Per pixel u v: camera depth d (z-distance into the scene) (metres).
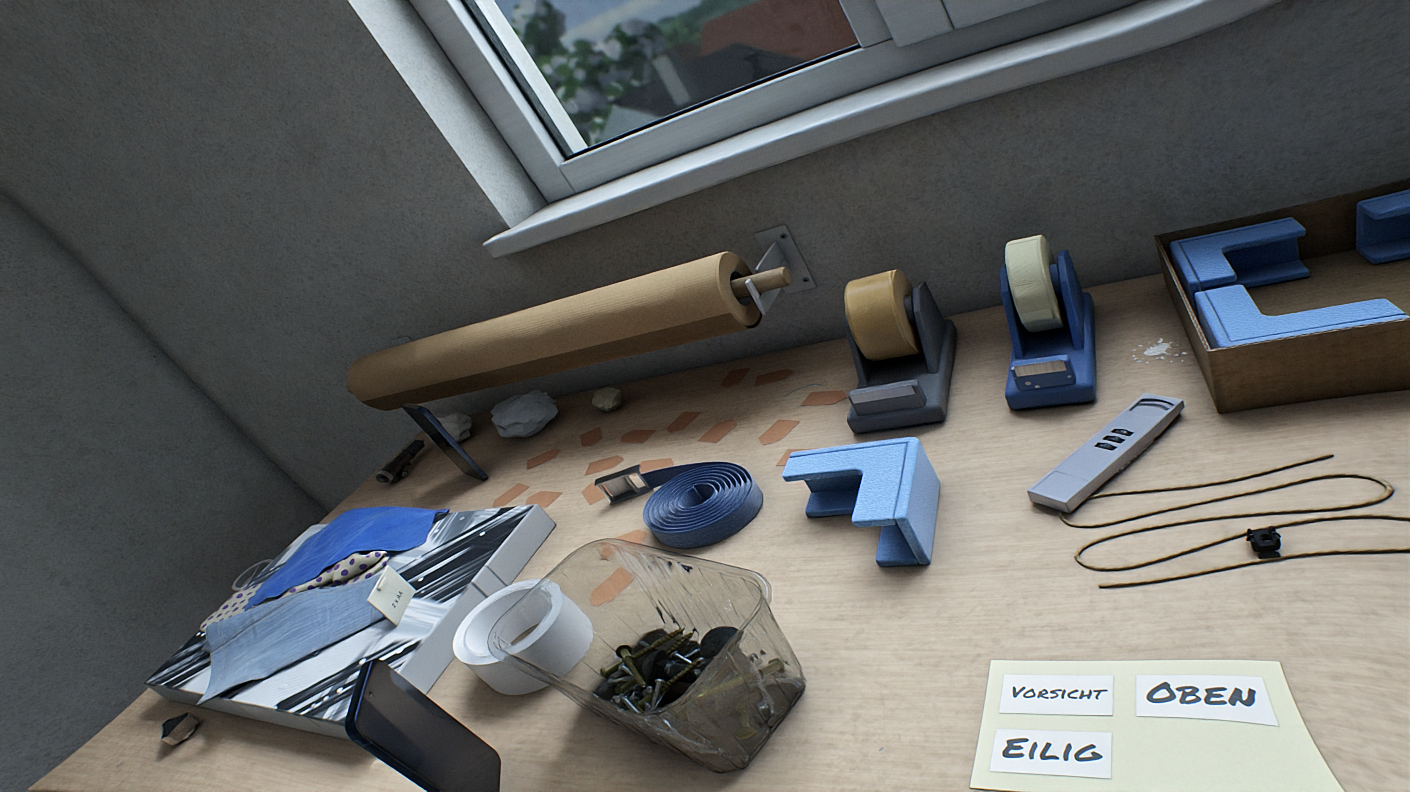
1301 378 0.517
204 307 1.314
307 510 1.639
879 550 0.572
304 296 1.216
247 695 0.689
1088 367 0.647
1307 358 0.506
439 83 0.949
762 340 1.009
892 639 0.503
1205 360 0.550
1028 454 0.614
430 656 0.660
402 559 0.814
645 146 0.978
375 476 1.195
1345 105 0.643
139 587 1.312
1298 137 0.663
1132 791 0.349
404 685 0.494
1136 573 0.467
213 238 1.187
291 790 0.598
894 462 0.584
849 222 0.861
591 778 0.498
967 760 0.404
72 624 1.210
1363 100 0.639
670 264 0.969
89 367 1.322
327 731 0.634
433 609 0.697
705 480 0.733
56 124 1.115
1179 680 0.389
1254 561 0.432
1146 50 0.622
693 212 0.910
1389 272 0.618
